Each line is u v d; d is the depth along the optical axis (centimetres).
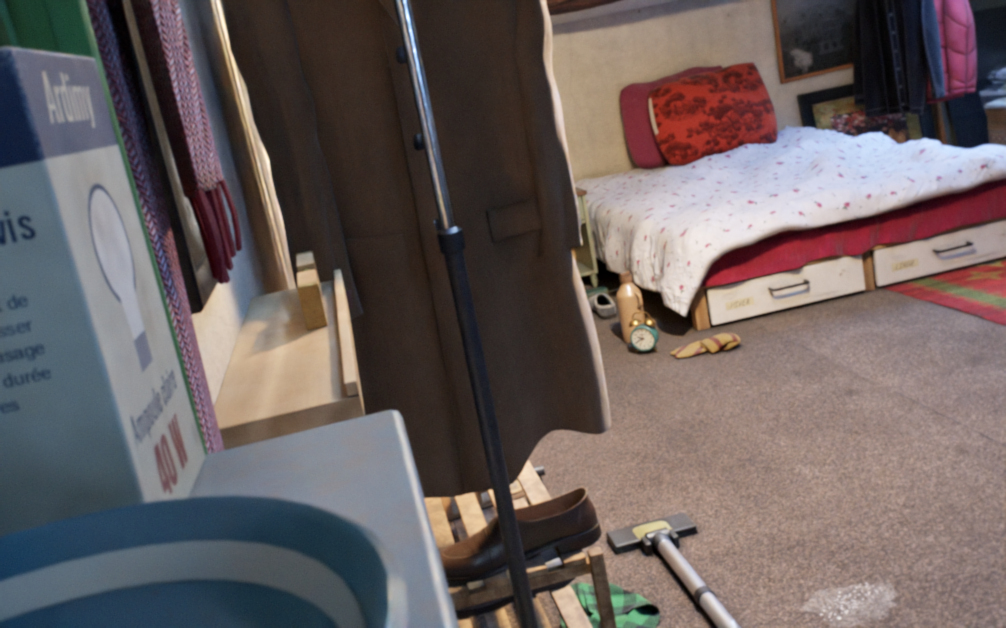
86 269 20.6
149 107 65.7
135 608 15.8
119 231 23.6
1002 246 373.8
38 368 20.2
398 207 135.7
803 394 282.3
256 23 126.6
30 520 20.8
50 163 19.8
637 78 533.4
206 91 125.0
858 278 365.4
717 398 291.3
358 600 13.0
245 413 73.4
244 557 15.4
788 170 425.2
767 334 341.5
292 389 77.2
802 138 502.0
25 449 20.4
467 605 152.8
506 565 155.0
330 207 134.6
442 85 136.2
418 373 140.6
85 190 21.7
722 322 358.9
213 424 58.0
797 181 402.6
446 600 17.6
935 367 283.9
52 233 19.7
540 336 150.2
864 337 320.1
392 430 26.6
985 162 361.5
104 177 23.4
